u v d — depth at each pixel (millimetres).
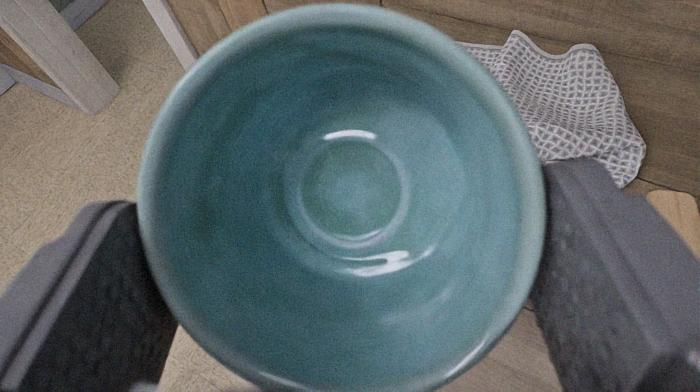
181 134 102
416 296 137
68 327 77
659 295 64
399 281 153
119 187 1706
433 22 558
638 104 449
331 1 674
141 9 2280
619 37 469
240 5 795
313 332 124
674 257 69
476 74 86
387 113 151
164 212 104
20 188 1786
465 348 96
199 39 967
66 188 1747
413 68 110
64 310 77
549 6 480
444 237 151
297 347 116
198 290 109
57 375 75
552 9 481
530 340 355
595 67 453
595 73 451
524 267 91
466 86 92
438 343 106
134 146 1802
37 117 1987
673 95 448
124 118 1894
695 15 417
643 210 77
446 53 87
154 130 96
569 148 398
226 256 127
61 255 85
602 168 87
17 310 76
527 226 90
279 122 152
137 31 2191
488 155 110
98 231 91
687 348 58
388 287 152
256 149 148
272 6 755
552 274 91
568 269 84
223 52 92
